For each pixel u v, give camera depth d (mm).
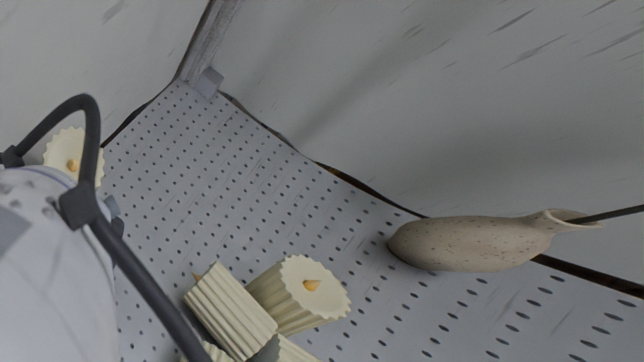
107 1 439
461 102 654
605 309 671
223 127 799
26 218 106
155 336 576
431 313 642
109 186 702
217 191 718
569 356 636
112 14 465
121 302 596
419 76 648
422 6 630
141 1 516
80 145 423
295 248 673
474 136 665
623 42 602
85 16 427
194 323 591
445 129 674
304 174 755
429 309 644
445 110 663
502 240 621
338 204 726
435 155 689
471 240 629
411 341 617
